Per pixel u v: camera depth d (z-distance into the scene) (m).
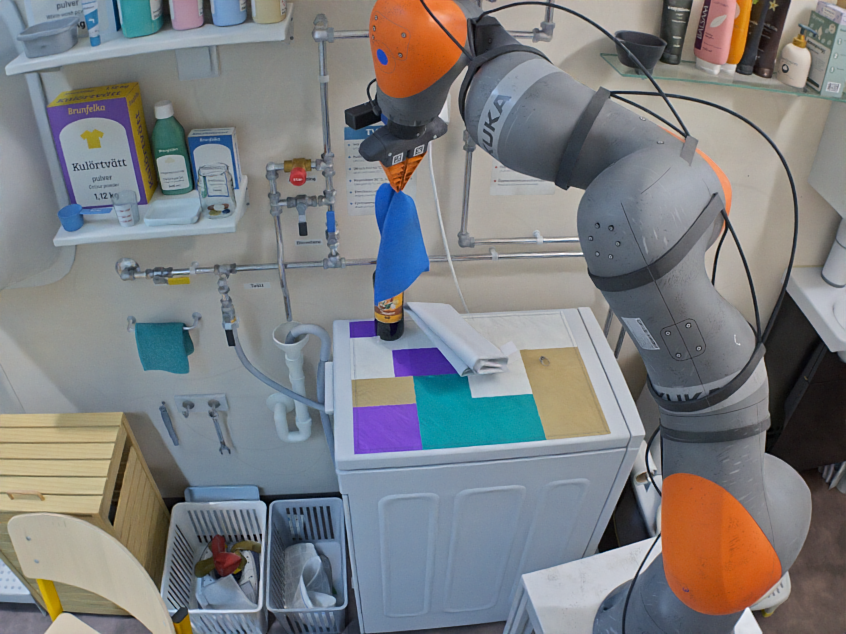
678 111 1.310
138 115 1.138
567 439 1.233
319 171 1.326
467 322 1.485
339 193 1.365
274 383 1.596
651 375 0.711
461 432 1.241
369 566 1.460
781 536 0.667
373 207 1.396
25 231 1.172
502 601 1.670
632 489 1.729
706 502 0.670
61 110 1.062
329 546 1.969
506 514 1.371
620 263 0.617
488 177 1.379
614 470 1.312
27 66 0.899
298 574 1.835
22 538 1.153
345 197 1.373
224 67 1.153
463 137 1.277
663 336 0.646
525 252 1.487
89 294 1.452
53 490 1.378
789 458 1.803
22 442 1.481
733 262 1.606
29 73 0.966
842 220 1.497
